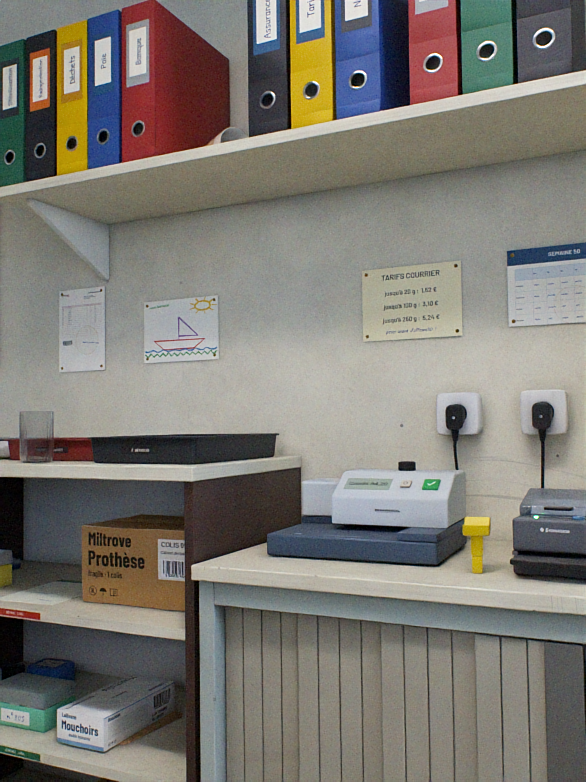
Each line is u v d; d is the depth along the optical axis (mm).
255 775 1260
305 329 1689
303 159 1476
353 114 1332
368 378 1621
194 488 1308
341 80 1344
